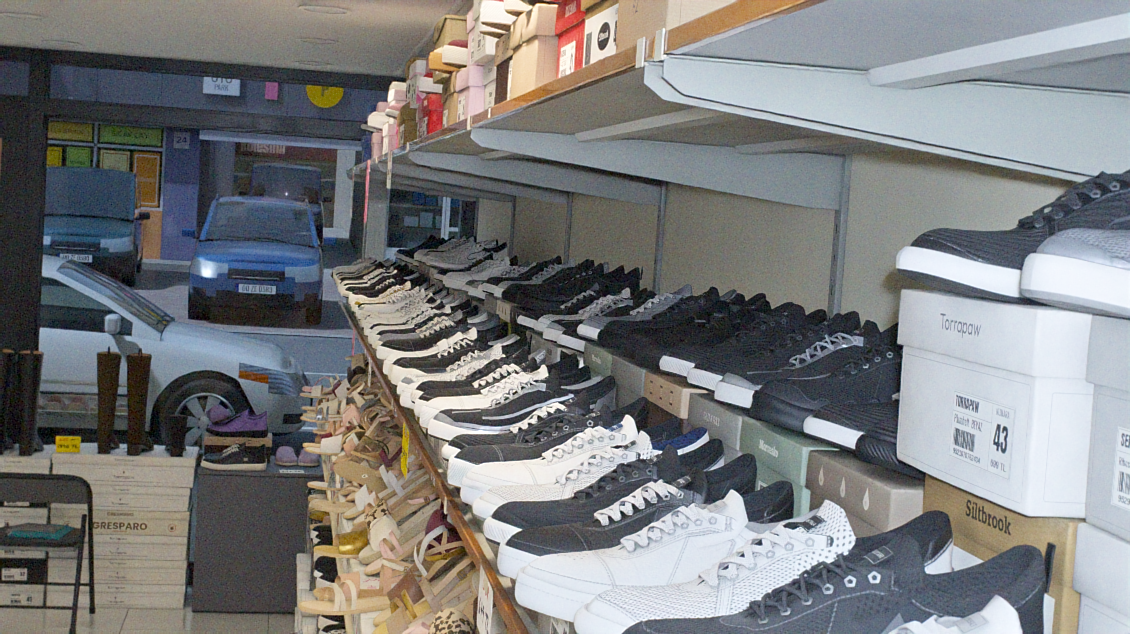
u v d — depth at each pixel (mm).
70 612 6626
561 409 1987
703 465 1643
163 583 6768
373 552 3481
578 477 1631
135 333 10191
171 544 6760
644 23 1359
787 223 2798
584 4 1678
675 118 1800
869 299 2390
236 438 6943
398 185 7173
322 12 4861
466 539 2166
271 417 10359
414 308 3852
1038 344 1023
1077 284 913
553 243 5195
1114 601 978
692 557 1292
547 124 2201
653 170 2449
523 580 1294
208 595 6739
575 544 1390
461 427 2180
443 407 2299
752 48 1103
